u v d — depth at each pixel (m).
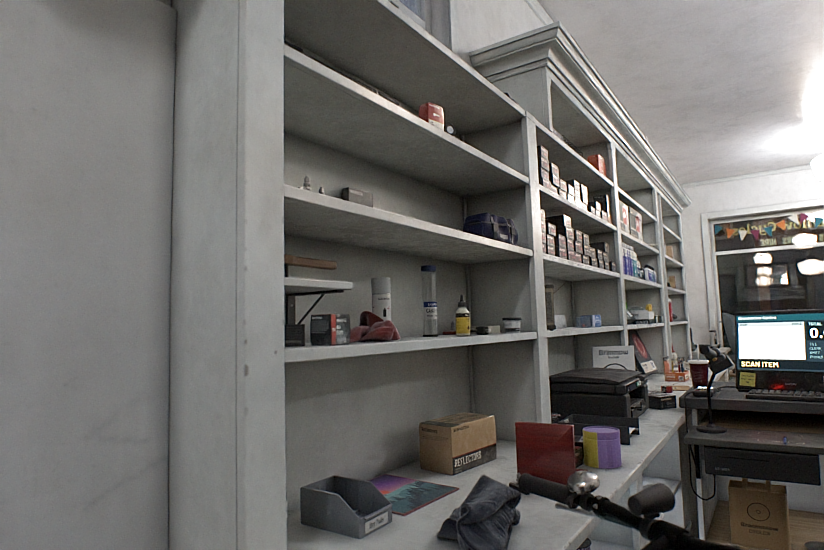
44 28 0.767
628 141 3.078
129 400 0.831
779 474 1.827
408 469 1.486
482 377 1.885
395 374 1.537
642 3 2.849
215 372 0.820
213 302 0.834
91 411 0.782
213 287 0.837
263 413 0.803
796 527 2.265
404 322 1.595
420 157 1.481
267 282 0.830
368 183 1.504
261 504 0.785
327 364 1.310
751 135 4.987
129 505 0.816
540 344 1.756
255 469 0.782
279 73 0.885
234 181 0.823
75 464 0.758
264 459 0.797
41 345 0.735
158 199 0.898
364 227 1.174
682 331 4.885
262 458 0.794
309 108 1.127
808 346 2.176
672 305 4.949
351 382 1.378
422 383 1.648
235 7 0.854
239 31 0.843
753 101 4.189
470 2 2.185
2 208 0.708
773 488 2.162
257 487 0.782
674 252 4.968
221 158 0.847
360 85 1.072
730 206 6.447
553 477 1.252
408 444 1.563
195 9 0.922
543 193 1.933
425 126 1.268
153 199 0.891
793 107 4.322
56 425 0.742
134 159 0.868
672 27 3.093
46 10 0.771
